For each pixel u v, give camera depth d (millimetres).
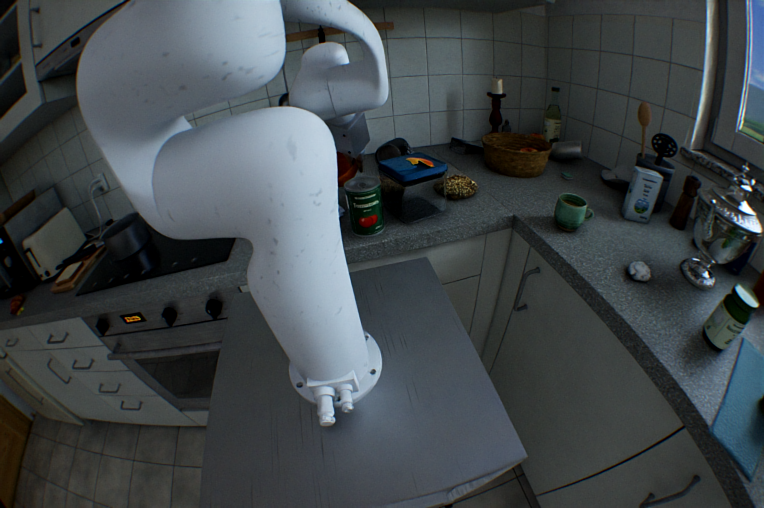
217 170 150
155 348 616
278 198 157
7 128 286
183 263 563
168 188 156
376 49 285
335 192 204
